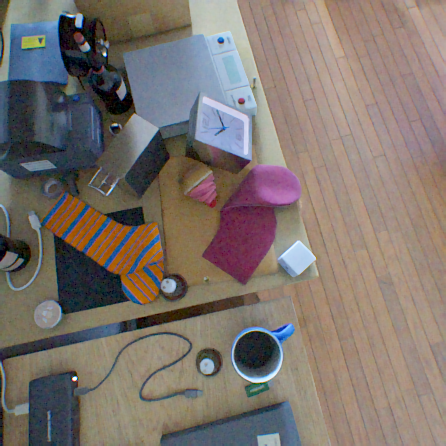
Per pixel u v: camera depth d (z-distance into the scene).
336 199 1.408
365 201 1.400
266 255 0.543
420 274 1.309
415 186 1.411
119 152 0.486
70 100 0.558
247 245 0.541
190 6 0.696
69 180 0.572
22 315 0.532
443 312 1.267
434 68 1.570
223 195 0.575
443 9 1.661
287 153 1.475
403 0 1.688
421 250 1.335
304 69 1.597
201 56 0.611
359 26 1.653
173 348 0.548
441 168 1.430
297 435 0.482
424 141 1.468
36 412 0.501
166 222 0.565
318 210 1.397
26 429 0.522
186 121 0.578
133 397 0.529
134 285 0.536
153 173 0.570
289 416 0.489
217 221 0.563
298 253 0.501
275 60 1.615
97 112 0.594
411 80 1.557
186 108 0.581
